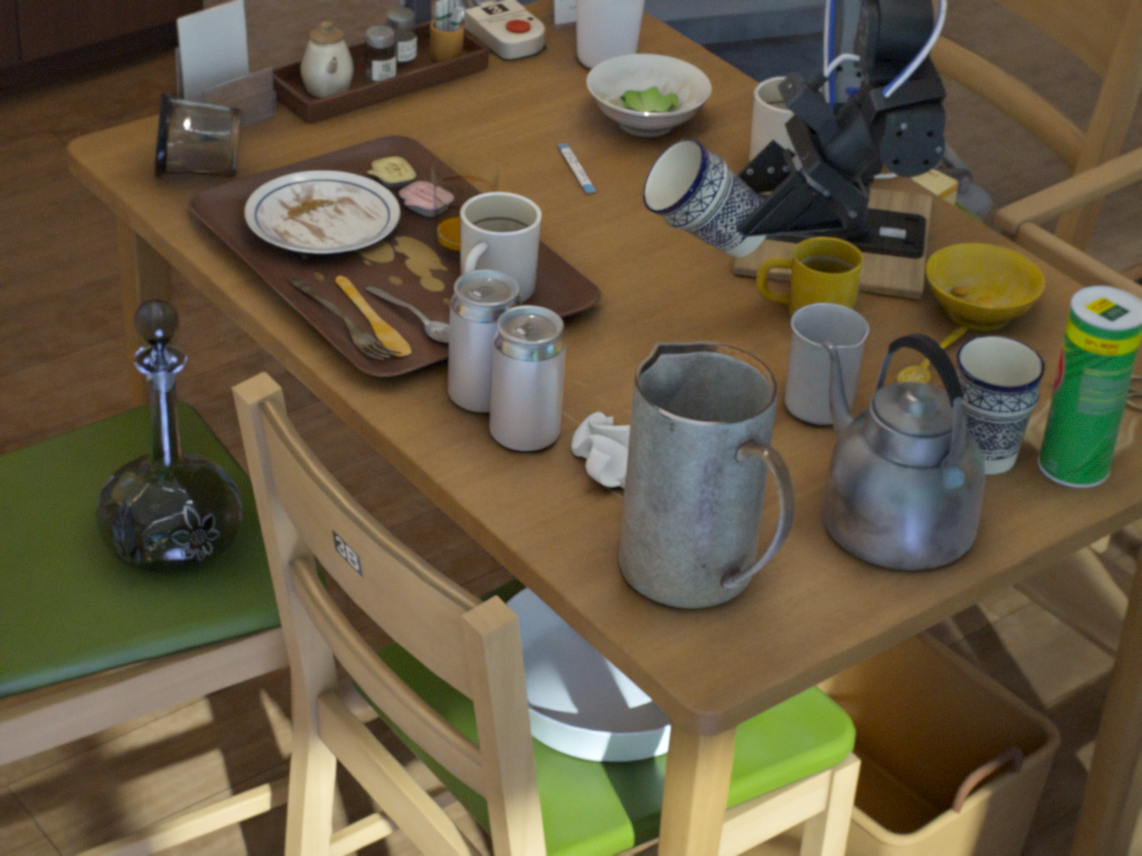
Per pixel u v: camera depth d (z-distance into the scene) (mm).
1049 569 2806
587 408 2301
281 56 4340
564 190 2620
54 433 3417
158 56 4317
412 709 2132
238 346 3610
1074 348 2165
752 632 2054
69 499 2586
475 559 3240
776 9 3513
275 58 4333
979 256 2490
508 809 2060
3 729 2361
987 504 2212
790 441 2275
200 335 3628
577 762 2305
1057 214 2727
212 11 2646
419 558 1994
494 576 3214
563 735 2282
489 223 2441
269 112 2710
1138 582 2477
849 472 2108
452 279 2457
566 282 2458
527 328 2190
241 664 2486
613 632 2046
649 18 2955
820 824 2409
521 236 2371
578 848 2219
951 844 2624
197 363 3570
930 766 2877
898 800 2905
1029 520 2196
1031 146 4212
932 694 2833
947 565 2139
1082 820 2682
